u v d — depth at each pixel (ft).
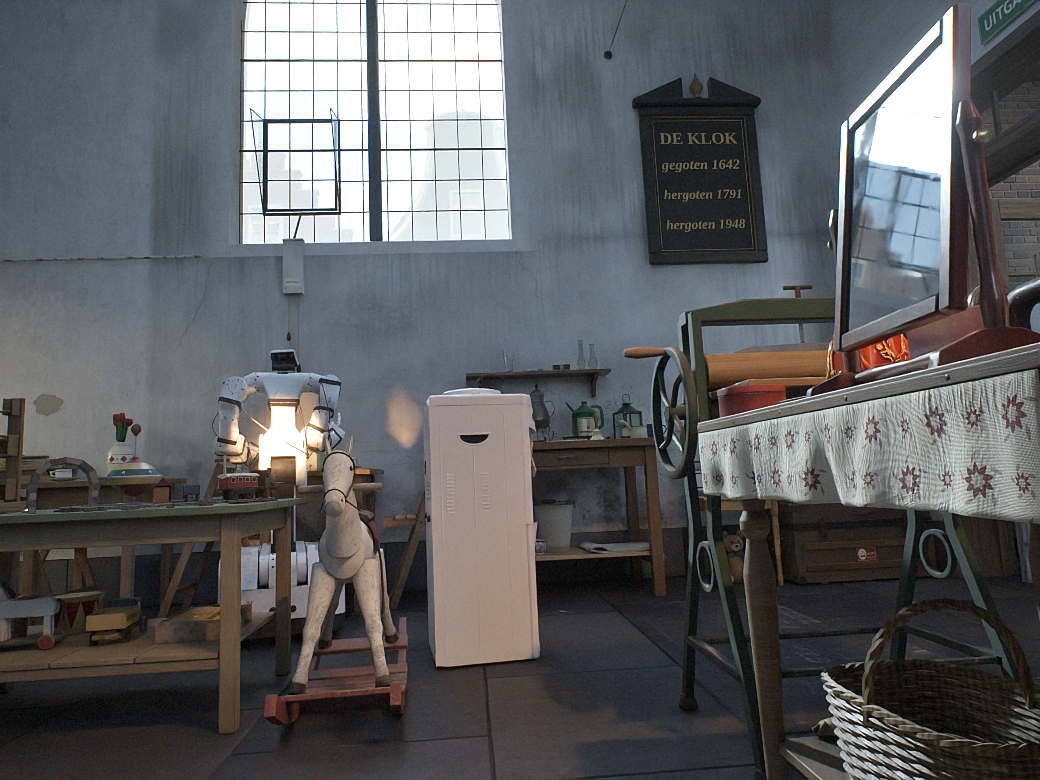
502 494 8.512
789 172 15.697
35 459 13.555
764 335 15.127
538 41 15.700
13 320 14.041
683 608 11.032
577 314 14.893
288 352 11.667
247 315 14.390
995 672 7.090
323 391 11.397
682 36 15.973
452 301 14.738
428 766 5.399
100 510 6.601
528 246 15.023
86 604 7.612
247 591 9.589
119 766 5.672
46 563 13.462
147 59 14.990
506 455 8.589
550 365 14.699
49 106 14.696
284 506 7.647
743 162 15.570
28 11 14.948
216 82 15.030
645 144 15.365
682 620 10.165
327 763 5.546
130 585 11.701
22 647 6.994
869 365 3.930
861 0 15.109
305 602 9.796
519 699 6.915
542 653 8.658
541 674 7.760
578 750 5.579
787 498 3.483
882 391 2.647
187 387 14.104
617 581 14.035
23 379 13.898
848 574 12.656
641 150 15.442
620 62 15.773
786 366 5.888
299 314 14.469
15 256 14.218
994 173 12.328
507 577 8.383
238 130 15.476
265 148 15.516
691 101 15.479
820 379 5.069
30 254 14.245
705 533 14.446
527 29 15.721
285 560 8.344
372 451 14.191
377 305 14.612
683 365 5.535
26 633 7.365
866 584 12.444
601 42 15.807
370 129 15.648
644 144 15.363
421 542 14.016
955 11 2.688
